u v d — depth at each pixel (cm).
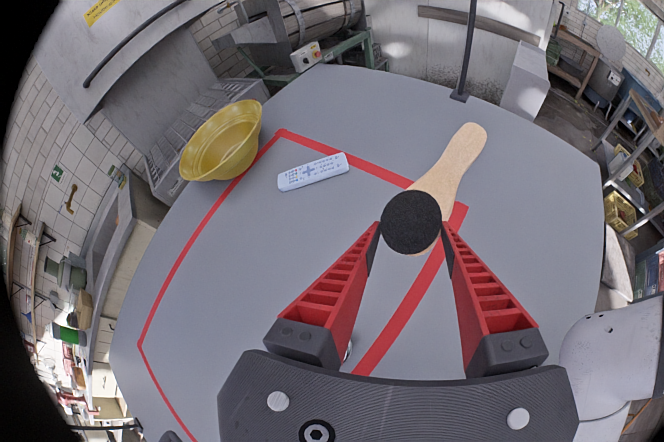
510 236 38.3
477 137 17.7
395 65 194.6
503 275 35.0
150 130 76.8
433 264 38.5
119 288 50.0
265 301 38.9
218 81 101.0
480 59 137.0
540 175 43.7
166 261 46.6
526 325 5.4
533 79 70.1
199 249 47.0
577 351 11.9
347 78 74.4
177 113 89.1
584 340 11.9
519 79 75.9
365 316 35.7
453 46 141.6
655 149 95.5
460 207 43.1
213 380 29.9
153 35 29.2
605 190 113.3
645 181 78.3
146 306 39.6
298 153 57.1
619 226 90.8
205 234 49.0
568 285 30.3
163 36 32.9
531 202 40.9
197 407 25.3
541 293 31.4
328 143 57.2
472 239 39.5
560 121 157.9
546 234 36.7
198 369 31.0
